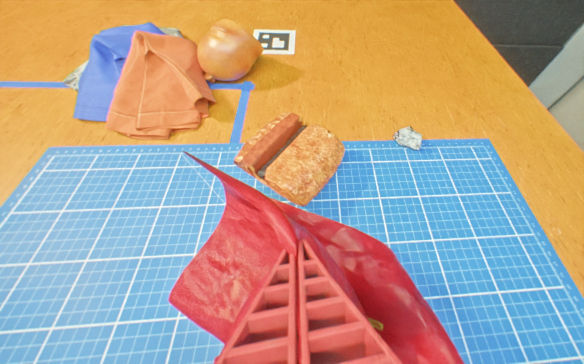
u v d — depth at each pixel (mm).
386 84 436
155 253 243
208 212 271
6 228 248
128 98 340
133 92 347
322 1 631
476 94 434
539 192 317
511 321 226
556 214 299
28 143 315
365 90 422
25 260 232
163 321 210
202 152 319
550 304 236
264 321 92
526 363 208
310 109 385
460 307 230
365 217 279
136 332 205
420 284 240
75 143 320
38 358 192
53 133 327
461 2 791
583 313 233
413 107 403
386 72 458
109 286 224
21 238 244
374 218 278
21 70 400
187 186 289
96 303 215
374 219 278
